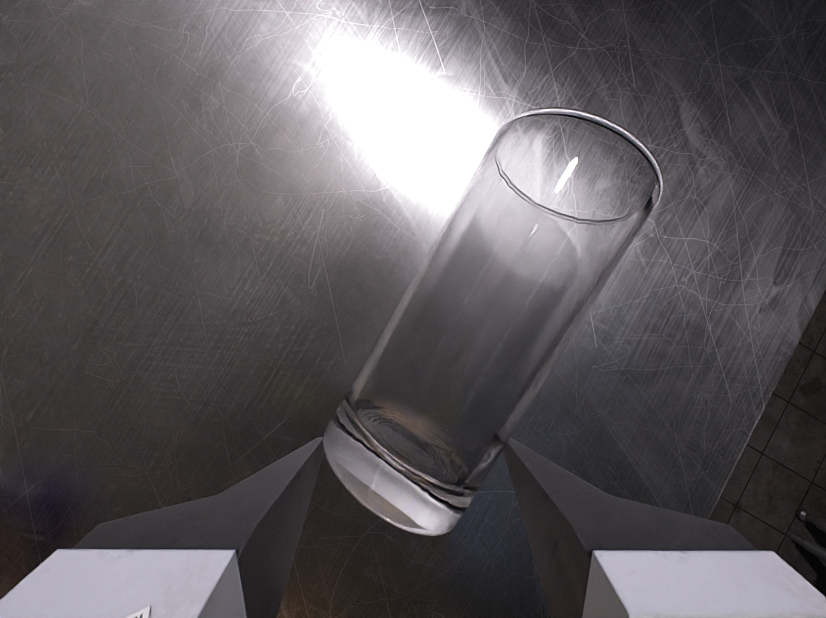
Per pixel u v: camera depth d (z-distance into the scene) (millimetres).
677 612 53
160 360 162
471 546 165
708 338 173
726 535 69
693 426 172
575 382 170
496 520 166
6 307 160
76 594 56
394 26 172
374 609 162
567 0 176
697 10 179
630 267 173
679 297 173
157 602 55
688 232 175
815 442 1056
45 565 61
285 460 105
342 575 162
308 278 166
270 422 163
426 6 173
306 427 164
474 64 173
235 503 80
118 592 56
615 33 177
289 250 166
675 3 179
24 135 163
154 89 166
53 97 164
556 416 169
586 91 175
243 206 166
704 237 175
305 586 161
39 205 162
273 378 164
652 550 66
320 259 167
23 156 162
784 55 180
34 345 160
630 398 171
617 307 172
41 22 165
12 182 162
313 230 167
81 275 162
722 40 179
